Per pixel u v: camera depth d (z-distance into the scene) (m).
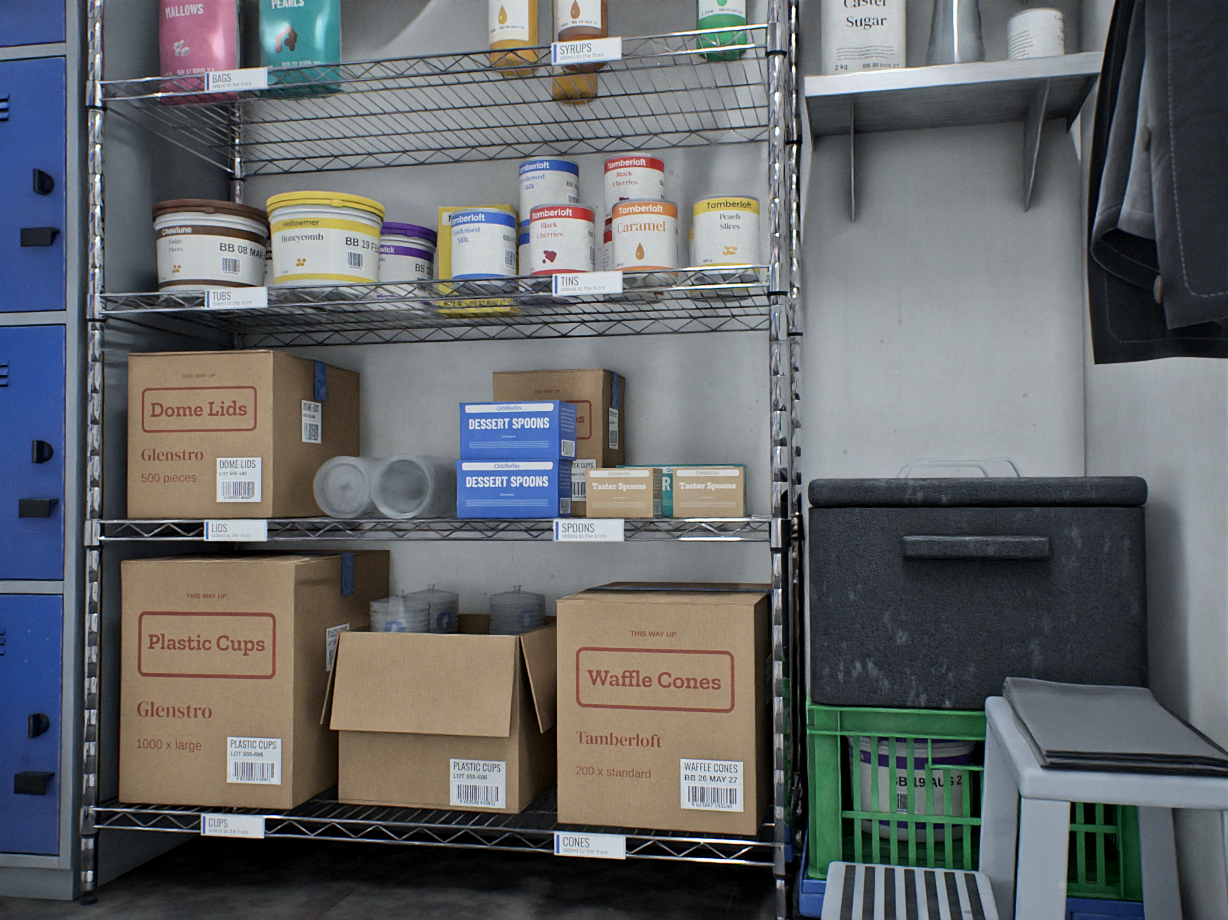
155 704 1.864
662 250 1.747
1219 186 0.754
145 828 1.825
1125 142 0.863
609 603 1.718
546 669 1.858
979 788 1.880
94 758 1.851
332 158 2.300
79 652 1.877
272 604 1.832
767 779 1.791
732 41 1.669
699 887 1.892
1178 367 1.396
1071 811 1.743
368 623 2.103
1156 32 0.794
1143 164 0.805
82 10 1.908
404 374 2.256
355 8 2.298
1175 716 1.222
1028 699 1.247
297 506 1.944
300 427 1.955
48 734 1.869
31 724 1.847
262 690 1.830
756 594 1.799
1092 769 0.985
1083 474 1.993
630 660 1.708
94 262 1.871
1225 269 0.751
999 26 2.043
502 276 1.806
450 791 1.803
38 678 1.875
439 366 2.241
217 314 2.282
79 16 1.900
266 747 1.824
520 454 1.798
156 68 2.101
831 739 1.447
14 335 1.902
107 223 1.958
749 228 1.730
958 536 1.400
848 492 1.441
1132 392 1.634
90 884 1.844
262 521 1.794
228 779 1.834
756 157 2.125
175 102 1.972
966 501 1.415
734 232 1.720
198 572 1.856
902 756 1.586
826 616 1.443
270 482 1.853
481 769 1.792
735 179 2.132
